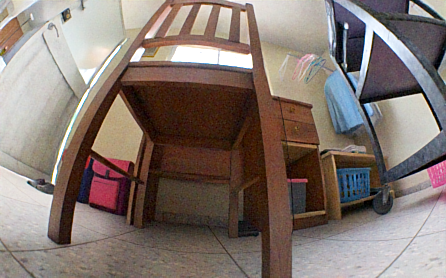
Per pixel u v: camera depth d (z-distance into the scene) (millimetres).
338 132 1427
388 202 429
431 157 169
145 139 685
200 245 383
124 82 322
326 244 293
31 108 492
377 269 88
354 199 829
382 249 136
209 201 1010
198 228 756
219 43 396
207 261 250
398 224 212
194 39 386
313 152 865
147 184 581
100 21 980
